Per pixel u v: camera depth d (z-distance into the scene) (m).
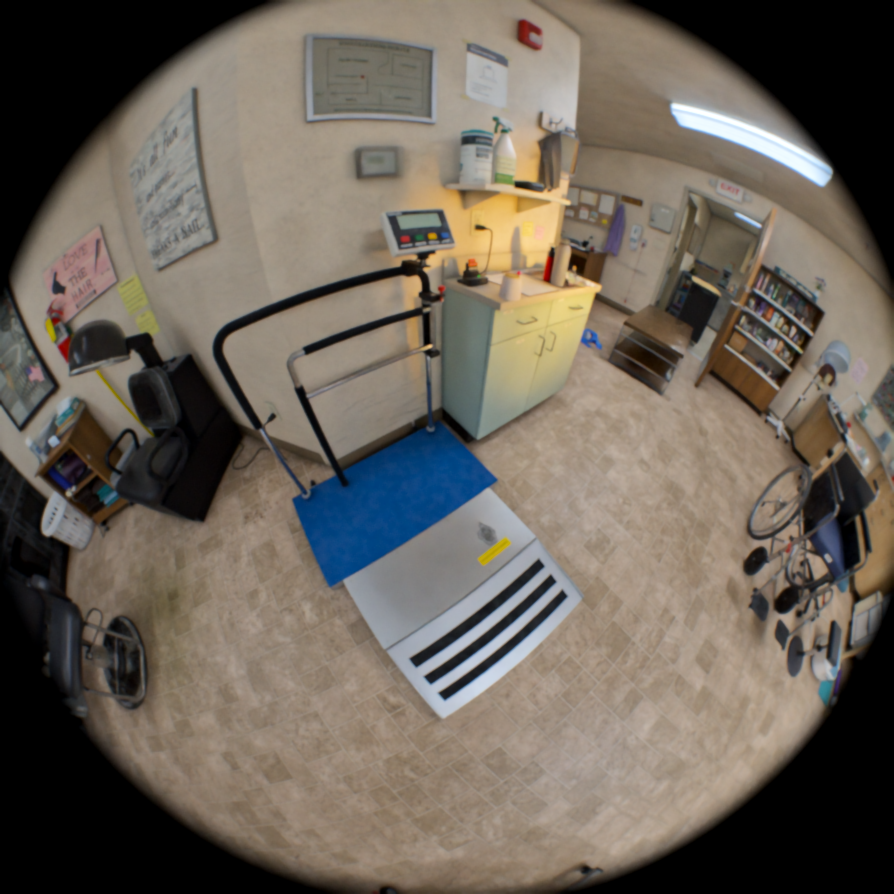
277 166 0.410
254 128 0.283
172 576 0.859
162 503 0.835
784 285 1.140
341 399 1.118
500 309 0.866
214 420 1.238
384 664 0.798
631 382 2.034
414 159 0.607
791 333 1.225
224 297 0.717
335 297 0.818
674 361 2.081
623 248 2.715
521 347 1.133
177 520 1.079
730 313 1.665
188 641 0.670
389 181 0.629
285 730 0.533
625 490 1.330
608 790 0.333
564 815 0.286
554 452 1.509
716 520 1.146
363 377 1.121
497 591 0.946
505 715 0.662
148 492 0.765
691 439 1.603
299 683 0.692
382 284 0.894
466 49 0.293
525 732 0.604
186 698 0.468
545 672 0.771
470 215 0.881
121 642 0.458
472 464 1.337
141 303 0.803
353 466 1.311
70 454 0.615
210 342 0.941
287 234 0.576
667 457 1.487
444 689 0.722
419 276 0.838
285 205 0.510
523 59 0.356
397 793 0.412
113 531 0.897
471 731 0.621
